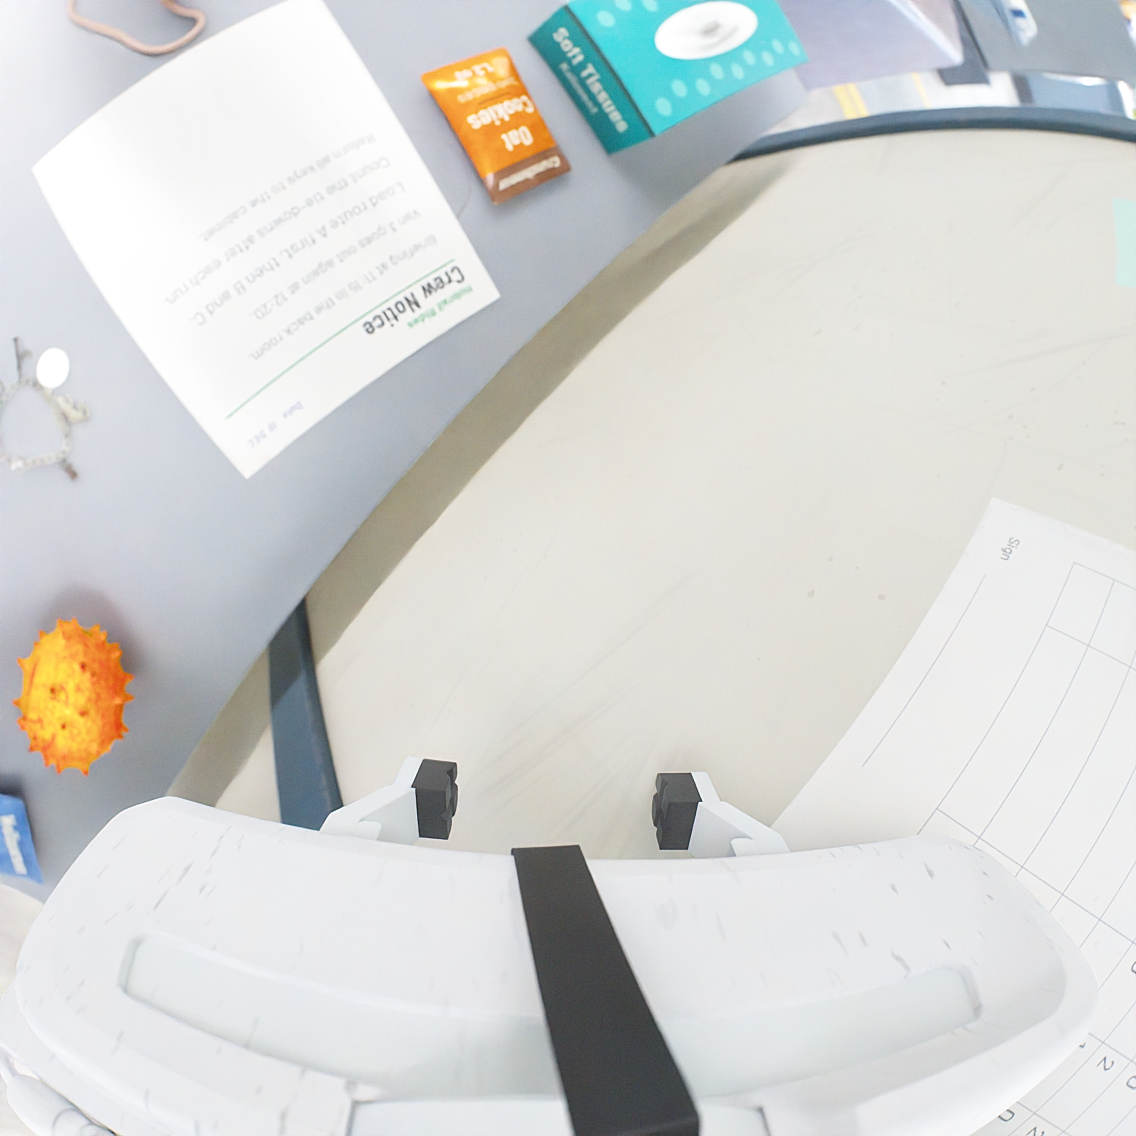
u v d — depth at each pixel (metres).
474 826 0.235
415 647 0.355
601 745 0.222
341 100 0.236
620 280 0.536
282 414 0.303
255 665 0.547
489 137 0.278
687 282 0.437
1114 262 0.170
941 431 0.203
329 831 0.102
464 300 0.335
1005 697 0.134
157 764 0.330
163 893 0.064
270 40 0.190
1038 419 0.173
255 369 0.283
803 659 0.190
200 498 0.293
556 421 0.421
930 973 0.062
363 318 0.306
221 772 0.454
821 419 0.252
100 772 0.302
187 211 0.221
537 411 0.454
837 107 1.243
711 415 0.307
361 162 0.262
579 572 0.297
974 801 0.124
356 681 0.380
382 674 0.362
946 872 0.085
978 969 0.058
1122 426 0.143
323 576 0.554
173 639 0.312
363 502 0.355
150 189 0.201
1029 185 0.240
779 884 0.088
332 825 0.104
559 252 0.354
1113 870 0.082
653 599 0.253
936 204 0.292
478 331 0.350
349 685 0.383
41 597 0.246
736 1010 0.061
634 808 0.195
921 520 0.189
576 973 0.060
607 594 0.274
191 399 0.268
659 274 0.485
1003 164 0.269
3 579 0.225
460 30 0.245
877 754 0.152
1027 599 0.145
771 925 0.077
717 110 0.361
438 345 0.340
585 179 0.339
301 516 0.335
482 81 0.259
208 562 0.310
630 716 0.222
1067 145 0.230
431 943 0.070
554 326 0.565
